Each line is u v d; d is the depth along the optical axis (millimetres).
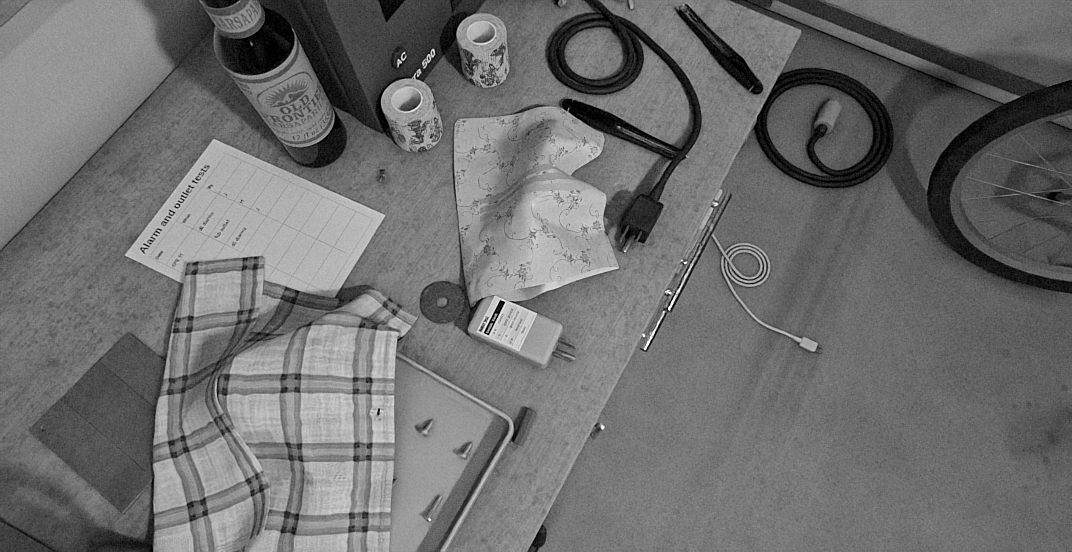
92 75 563
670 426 1393
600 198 546
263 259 555
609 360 524
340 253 558
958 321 1470
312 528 453
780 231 1553
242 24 429
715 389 1420
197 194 579
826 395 1413
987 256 1475
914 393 1413
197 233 566
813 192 1590
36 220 573
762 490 1344
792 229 1555
